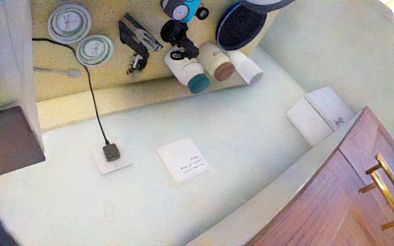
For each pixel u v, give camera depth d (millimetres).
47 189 375
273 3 487
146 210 441
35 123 168
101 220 388
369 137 411
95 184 430
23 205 331
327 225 200
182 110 675
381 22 702
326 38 962
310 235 184
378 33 734
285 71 1234
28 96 158
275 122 837
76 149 459
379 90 817
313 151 596
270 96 952
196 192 517
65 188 395
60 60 417
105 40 442
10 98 116
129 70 585
